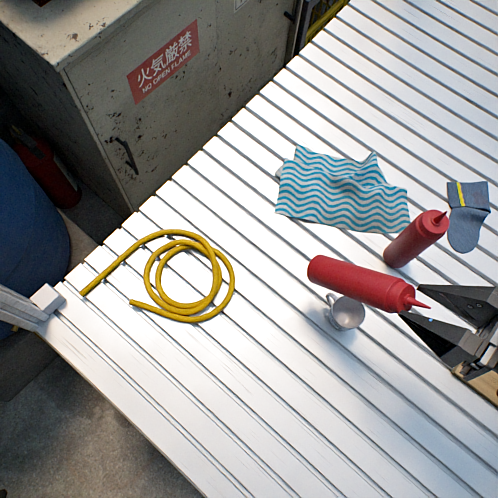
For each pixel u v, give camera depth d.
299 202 0.894
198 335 0.804
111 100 1.028
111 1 0.871
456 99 1.010
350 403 0.773
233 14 1.221
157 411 0.756
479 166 0.952
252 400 0.768
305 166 0.911
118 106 1.060
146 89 1.099
